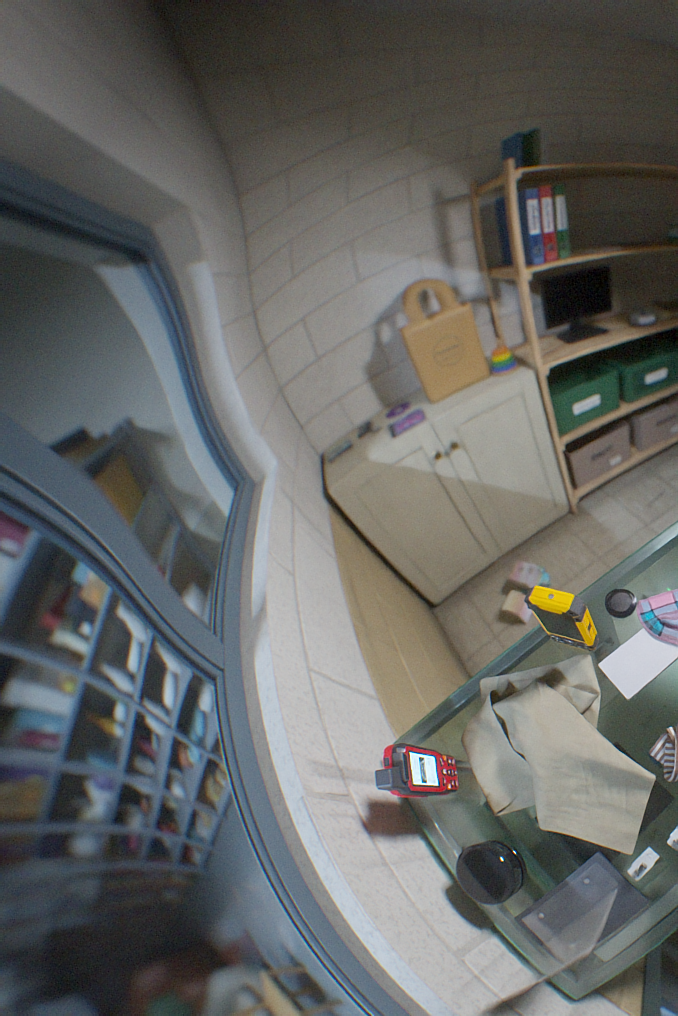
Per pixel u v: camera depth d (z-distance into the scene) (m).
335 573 0.687
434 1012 0.098
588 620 0.477
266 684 0.268
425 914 0.243
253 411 0.397
